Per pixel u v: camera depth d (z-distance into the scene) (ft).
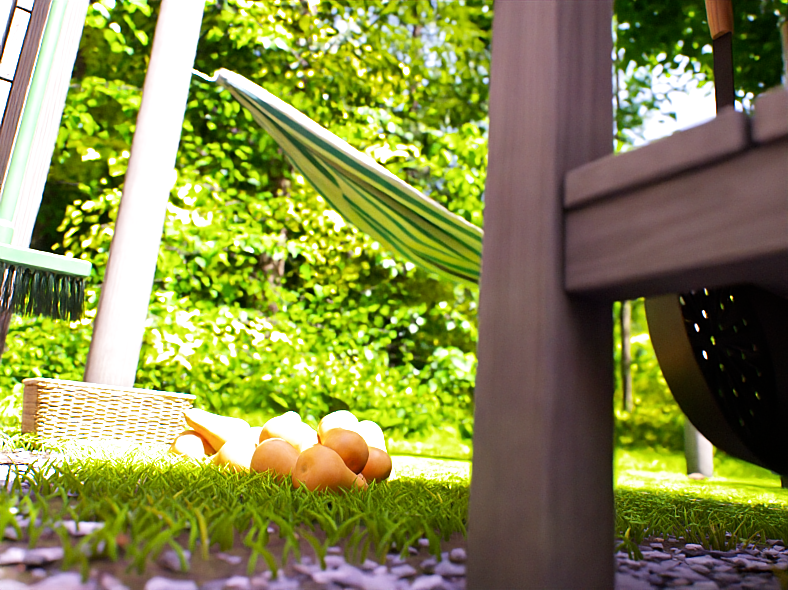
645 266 0.944
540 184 1.135
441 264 7.319
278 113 6.119
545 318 1.057
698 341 1.787
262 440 2.844
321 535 1.677
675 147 0.923
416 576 1.325
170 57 5.623
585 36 1.245
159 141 5.442
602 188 1.027
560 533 0.984
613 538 1.055
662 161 0.938
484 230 1.248
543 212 1.113
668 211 0.929
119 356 4.976
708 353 1.798
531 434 1.028
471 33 41.293
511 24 1.314
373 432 3.273
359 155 6.278
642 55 37.541
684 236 0.898
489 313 1.182
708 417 1.526
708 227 0.869
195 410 3.273
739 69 39.792
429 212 6.572
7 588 0.905
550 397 1.022
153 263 5.331
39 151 3.429
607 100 1.254
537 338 1.061
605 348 1.124
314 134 6.190
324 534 1.698
